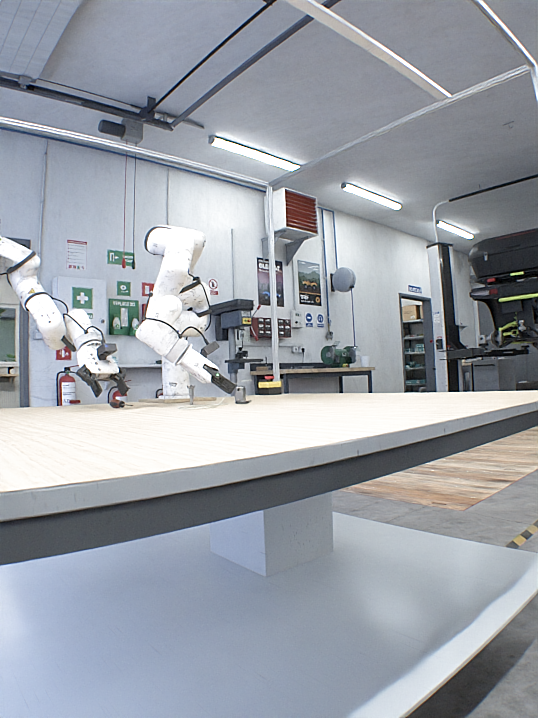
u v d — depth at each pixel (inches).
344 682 28.45
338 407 40.49
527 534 75.56
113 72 131.12
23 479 12.93
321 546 53.00
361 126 172.48
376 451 21.12
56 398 160.73
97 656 31.85
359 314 274.16
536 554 46.72
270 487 17.54
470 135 177.16
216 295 209.27
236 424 28.98
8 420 35.23
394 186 233.23
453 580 43.19
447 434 25.33
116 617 38.43
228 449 18.66
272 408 42.92
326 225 261.46
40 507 11.90
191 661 31.71
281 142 184.83
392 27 115.55
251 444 19.89
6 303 278.44
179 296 63.29
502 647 43.03
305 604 40.86
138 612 39.57
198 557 53.82
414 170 213.26
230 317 195.21
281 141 183.97
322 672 29.85
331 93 149.72
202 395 200.96
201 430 26.10
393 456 22.53
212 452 17.99
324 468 19.43
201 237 60.61
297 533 50.78
